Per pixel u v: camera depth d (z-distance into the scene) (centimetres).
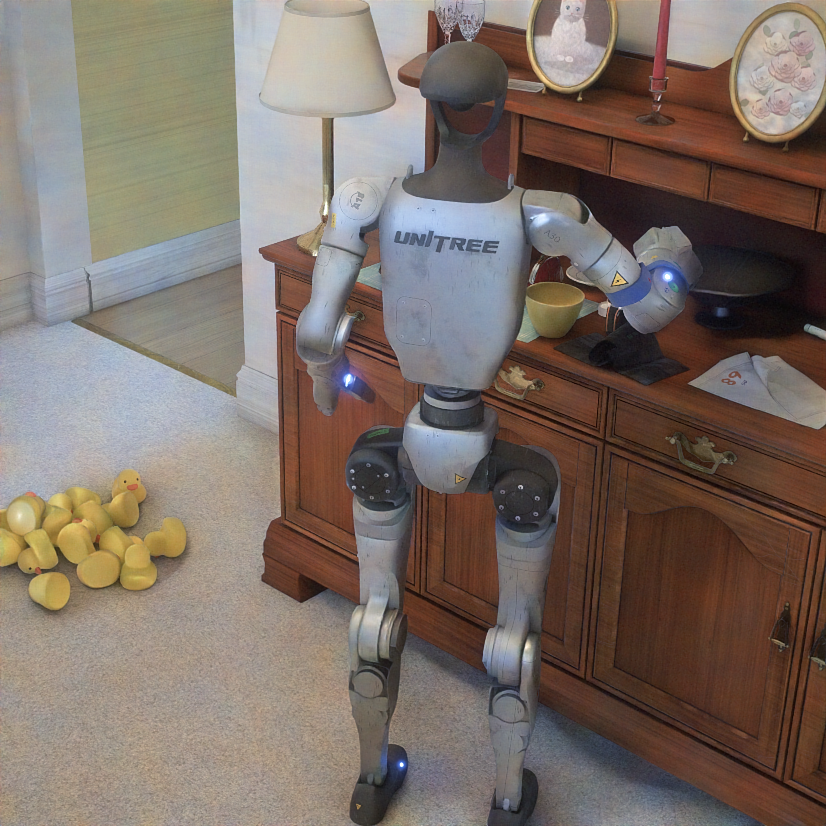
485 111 306.0
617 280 212.1
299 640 309.9
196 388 415.6
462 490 230.7
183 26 456.5
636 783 272.4
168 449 383.4
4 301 446.0
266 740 281.2
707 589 249.6
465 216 209.3
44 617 315.7
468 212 209.2
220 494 363.3
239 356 435.2
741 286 268.2
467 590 290.1
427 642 310.2
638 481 251.6
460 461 226.8
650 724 266.1
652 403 244.2
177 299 472.8
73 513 343.0
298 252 293.9
